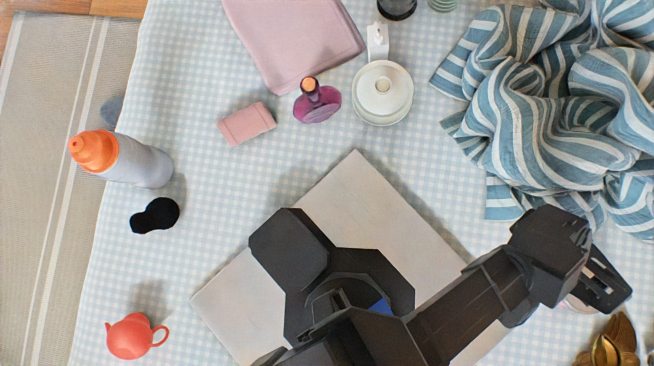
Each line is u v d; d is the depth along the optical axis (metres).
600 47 0.673
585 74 0.655
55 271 1.328
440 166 0.743
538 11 0.687
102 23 1.429
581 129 0.648
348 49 0.780
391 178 0.747
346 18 0.789
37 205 1.363
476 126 0.644
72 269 1.324
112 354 0.696
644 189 0.624
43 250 1.341
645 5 0.639
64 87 1.410
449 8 0.760
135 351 0.688
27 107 1.413
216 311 0.725
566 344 0.684
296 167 0.765
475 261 0.390
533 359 0.686
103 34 1.422
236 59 0.802
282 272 0.670
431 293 0.697
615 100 0.644
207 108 0.796
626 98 0.584
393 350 0.292
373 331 0.292
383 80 0.694
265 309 0.718
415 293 0.699
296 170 0.765
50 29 1.444
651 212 0.633
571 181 0.576
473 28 0.719
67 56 1.423
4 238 1.359
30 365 1.296
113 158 0.619
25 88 1.423
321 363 0.267
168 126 0.800
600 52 0.642
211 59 0.806
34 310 1.318
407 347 0.298
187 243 0.763
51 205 1.359
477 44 0.718
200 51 0.811
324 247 0.711
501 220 0.715
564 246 0.396
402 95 0.699
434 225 0.731
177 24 0.825
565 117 0.650
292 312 0.704
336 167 0.739
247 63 0.798
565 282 0.364
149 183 0.738
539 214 0.441
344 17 0.789
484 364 0.691
